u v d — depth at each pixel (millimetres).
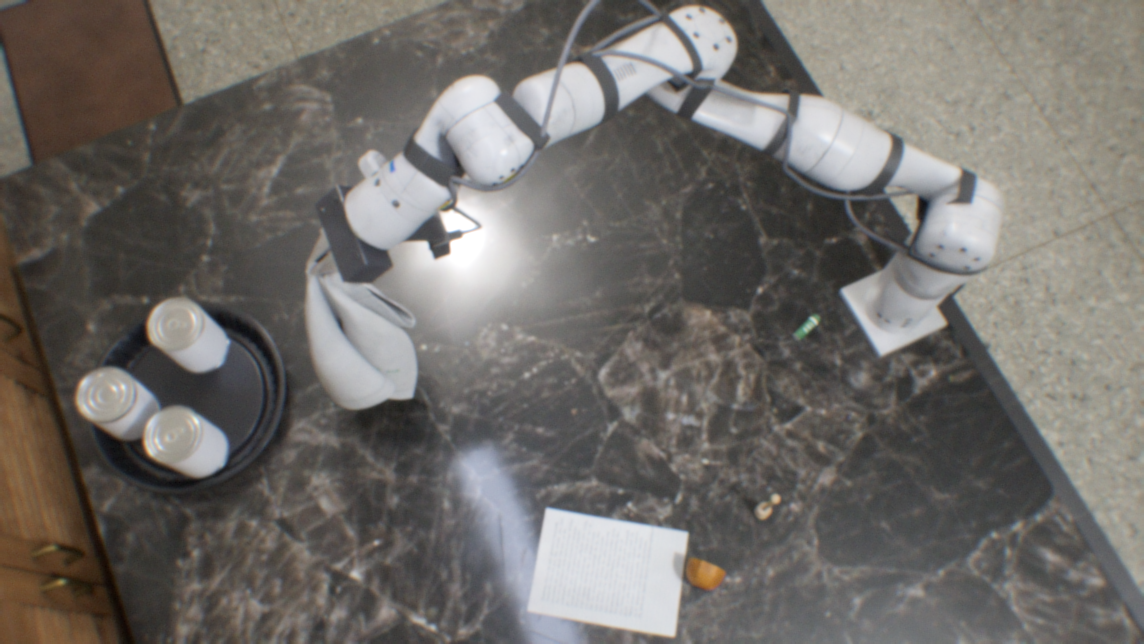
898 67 2507
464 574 1403
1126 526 2126
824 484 1444
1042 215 2370
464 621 1382
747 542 1417
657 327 1524
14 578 1324
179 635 1376
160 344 1393
